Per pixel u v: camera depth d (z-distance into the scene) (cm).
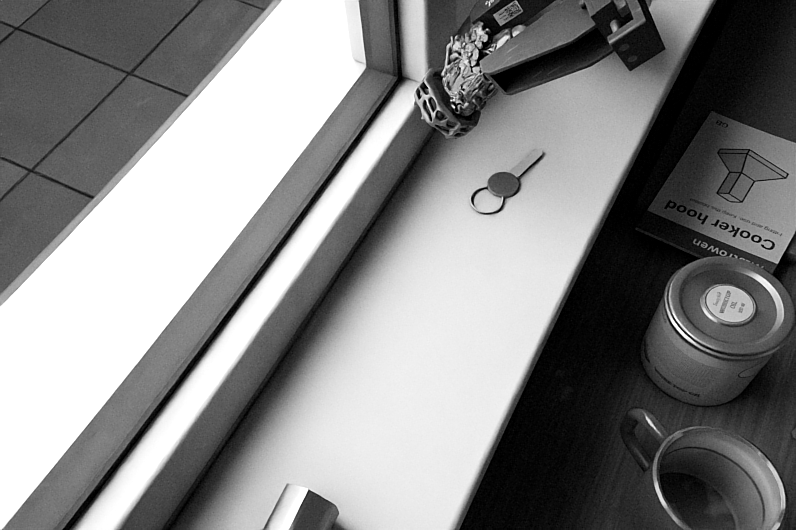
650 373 66.1
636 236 74.9
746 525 57.1
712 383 61.3
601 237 75.1
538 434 64.6
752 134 78.2
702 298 59.7
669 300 59.6
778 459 62.7
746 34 86.5
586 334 69.5
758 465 54.0
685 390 63.6
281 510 43.0
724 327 58.4
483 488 62.4
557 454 63.6
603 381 66.9
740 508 58.2
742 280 60.5
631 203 77.1
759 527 54.3
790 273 71.8
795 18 87.2
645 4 43.3
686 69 86.5
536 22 45.7
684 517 60.0
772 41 85.6
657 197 74.8
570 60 45.6
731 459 56.3
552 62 46.6
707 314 59.0
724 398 63.9
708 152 77.4
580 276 72.8
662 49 41.5
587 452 63.6
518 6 49.5
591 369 67.6
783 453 62.9
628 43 40.9
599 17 42.0
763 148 77.2
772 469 52.8
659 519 53.5
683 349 59.6
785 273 71.8
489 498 62.0
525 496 61.9
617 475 62.5
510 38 47.8
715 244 71.5
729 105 81.1
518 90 47.7
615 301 71.2
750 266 60.8
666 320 60.2
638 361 67.8
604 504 61.3
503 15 49.9
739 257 70.6
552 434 64.6
